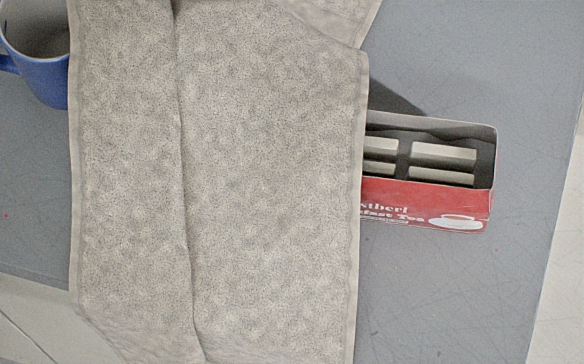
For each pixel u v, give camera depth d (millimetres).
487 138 852
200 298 852
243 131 836
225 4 870
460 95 915
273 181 826
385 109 912
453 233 873
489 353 838
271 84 841
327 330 833
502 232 872
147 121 850
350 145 809
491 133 837
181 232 845
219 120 841
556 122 905
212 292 852
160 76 847
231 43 857
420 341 843
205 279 855
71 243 854
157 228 848
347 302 828
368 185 815
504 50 929
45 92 884
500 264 863
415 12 944
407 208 835
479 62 926
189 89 845
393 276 861
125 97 852
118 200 857
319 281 829
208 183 852
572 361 974
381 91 918
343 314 830
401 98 916
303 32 864
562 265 1006
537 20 939
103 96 845
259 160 830
